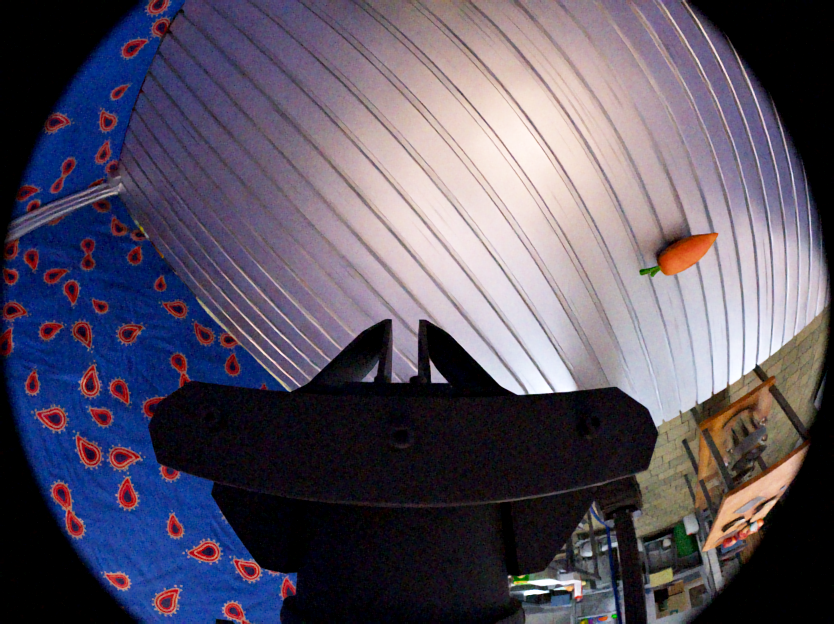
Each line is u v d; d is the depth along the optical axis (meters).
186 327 0.512
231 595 0.290
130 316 0.406
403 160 0.343
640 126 0.250
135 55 0.232
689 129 0.227
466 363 0.102
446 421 0.051
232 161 0.375
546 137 0.292
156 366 0.421
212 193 0.411
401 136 0.337
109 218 0.418
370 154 0.356
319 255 0.439
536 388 0.498
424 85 0.287
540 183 0.324
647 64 0.203
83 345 0.304
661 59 0.191
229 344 0.577
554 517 0.061
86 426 0.261
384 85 0.293
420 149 0.332
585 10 0.189
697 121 0.223
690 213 0.284
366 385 0.060
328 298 0.480
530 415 0.051
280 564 0.050
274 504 0.062
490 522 0.056
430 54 0.264
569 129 0.280
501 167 0.325
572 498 0.064
